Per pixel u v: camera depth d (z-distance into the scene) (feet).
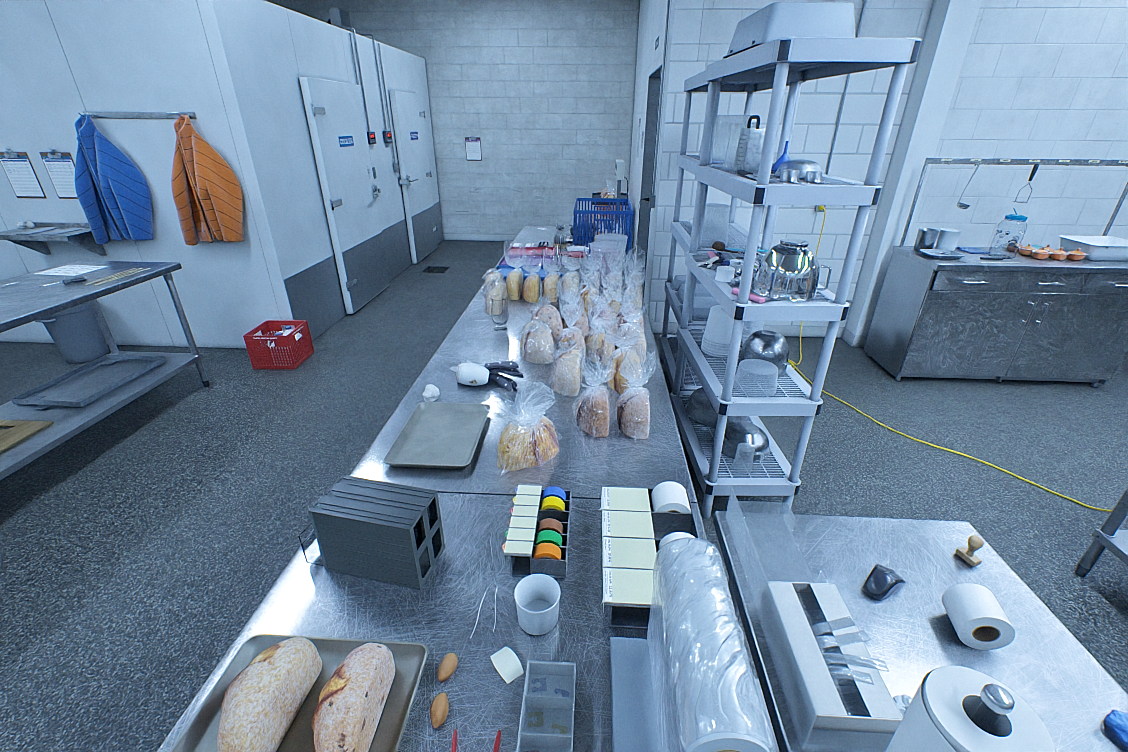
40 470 9.053
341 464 9.266
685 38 11.801
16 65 11.048
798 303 6.478
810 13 5.929
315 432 10.207
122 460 9.332
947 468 9.272
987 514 8.186
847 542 3.728
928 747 1.755
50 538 7.592
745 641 6.156
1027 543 7.625
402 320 15.942
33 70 11.074
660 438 4.937
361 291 16.813
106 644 6.069
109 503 8.289
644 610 3.176
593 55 22.623
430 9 22.186
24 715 5.343
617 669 2.779
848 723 2.409
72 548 7.418
